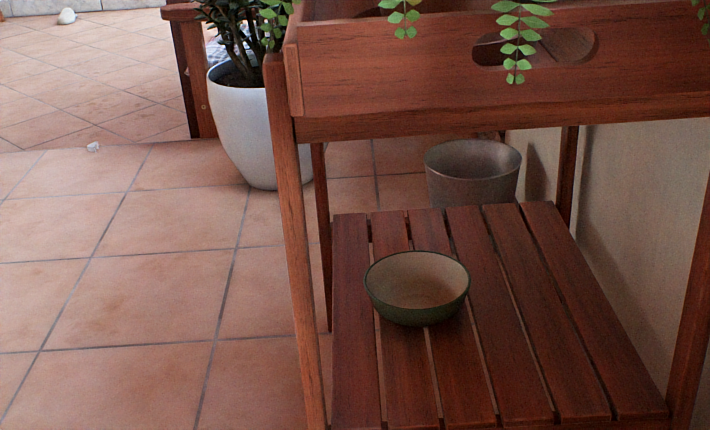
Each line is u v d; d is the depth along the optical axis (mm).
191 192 1854
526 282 1019
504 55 605
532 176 1545
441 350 903
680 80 556
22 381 1253
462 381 852
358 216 1215
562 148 1163
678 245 851
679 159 833
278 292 1439
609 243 1089
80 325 1384
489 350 897
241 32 1729
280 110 613
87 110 3306
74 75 3794
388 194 1777
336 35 533
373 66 545
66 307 1439
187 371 1249
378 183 1832
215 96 1704
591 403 808
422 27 532
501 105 619
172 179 1929
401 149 2007
